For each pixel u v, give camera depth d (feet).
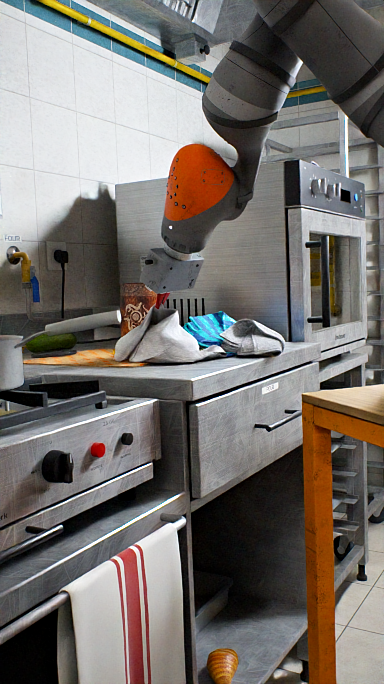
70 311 6.561
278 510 5.943
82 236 6.835
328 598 4.189
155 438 3.755
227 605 5.988
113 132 7.268
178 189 4.189
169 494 3.840
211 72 9.147
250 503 6.079
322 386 7.734
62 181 6.568
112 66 7.243
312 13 3.290
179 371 4.152
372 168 9.155
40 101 6.295
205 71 9.004
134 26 7.588
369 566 8.124
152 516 3.585
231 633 5.509
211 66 9.146
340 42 3.359
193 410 3.874
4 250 5.921
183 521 3.541
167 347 4.642
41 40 6.300
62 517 3.080
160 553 3.308
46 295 6.386
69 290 6.670
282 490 5.905
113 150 7.271
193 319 5.229
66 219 6.623
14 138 6.013
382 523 9.515
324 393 4.125
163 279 4.483
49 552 3.065
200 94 8.893
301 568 5.882
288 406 5.043
